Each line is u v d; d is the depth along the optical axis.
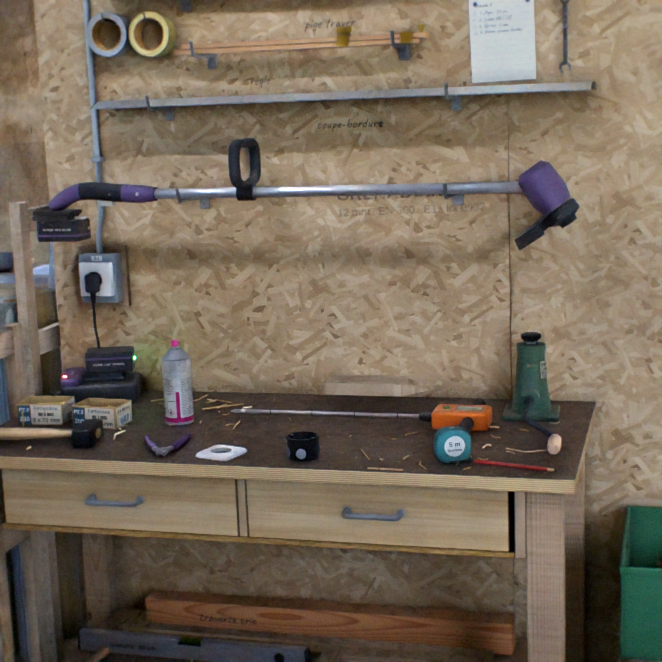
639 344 2.945
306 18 3.007
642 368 2.954
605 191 2.900
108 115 3.185
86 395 3.133
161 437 2.819
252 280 3.167
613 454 3.010
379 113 3.004
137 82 3.149
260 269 3.156
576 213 2.927
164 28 3.040
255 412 2.929
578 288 2.958
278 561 3.294
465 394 3.078
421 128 2.984
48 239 3.106
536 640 2.497
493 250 2.994
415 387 2.951
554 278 2.968
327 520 2.567
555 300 2.977
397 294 3.075
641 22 2.811
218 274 3.188
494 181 2.962
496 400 3.036
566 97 2.884
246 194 2.969
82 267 3.201
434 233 3.023
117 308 3.279
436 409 2.800
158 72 3.129
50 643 3.400
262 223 3.132
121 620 3.313
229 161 2.896
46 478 2.721
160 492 2.655
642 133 2.855
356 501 2.543
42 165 6.611
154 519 2.671
